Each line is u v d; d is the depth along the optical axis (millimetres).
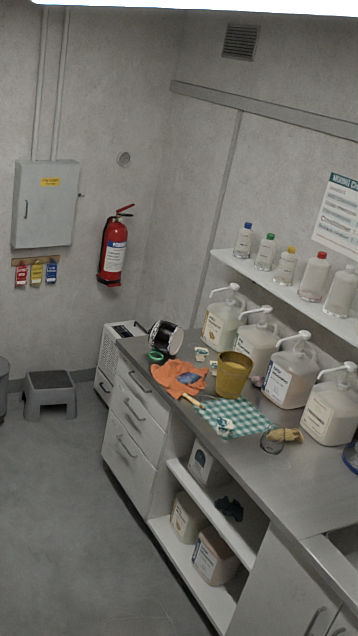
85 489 3092
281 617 1887
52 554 2700
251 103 2619
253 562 2118
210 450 2173
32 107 3041
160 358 2683
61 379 3648
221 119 2884
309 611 1765
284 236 2545
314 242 2386
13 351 3704
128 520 2912
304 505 1900
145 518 2758
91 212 3437
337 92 2213
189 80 3105
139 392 2709
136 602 2490
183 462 2600
